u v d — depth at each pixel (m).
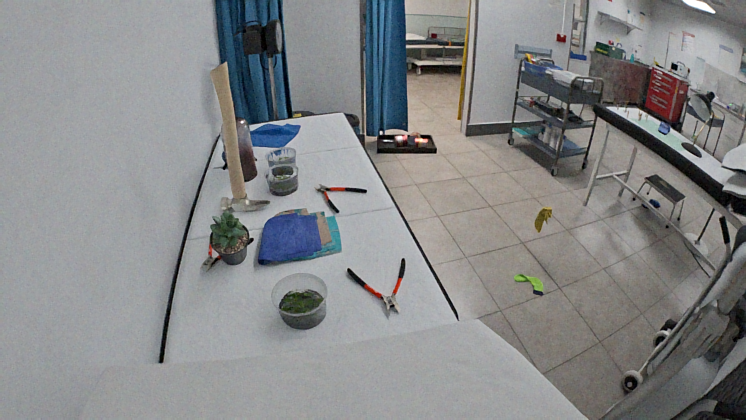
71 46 0.295
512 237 1.926
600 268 1.658
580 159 2.837
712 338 0.164
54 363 0.208
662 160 1.425
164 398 0.247
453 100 4.146
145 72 0.603
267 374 0.299
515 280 1.635
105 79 0.421
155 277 0.581
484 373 0.293
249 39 1.205
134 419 0.209
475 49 2.689
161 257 0.633
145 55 0.595
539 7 2.564
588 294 1.508
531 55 2.568
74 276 0.303
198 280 0.647
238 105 1.624
